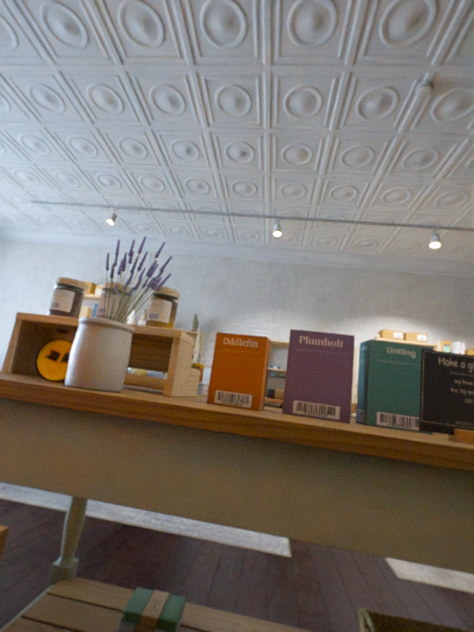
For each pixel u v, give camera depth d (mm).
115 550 1620
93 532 1770
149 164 3729
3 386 487
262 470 448
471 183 3328
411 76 2362
